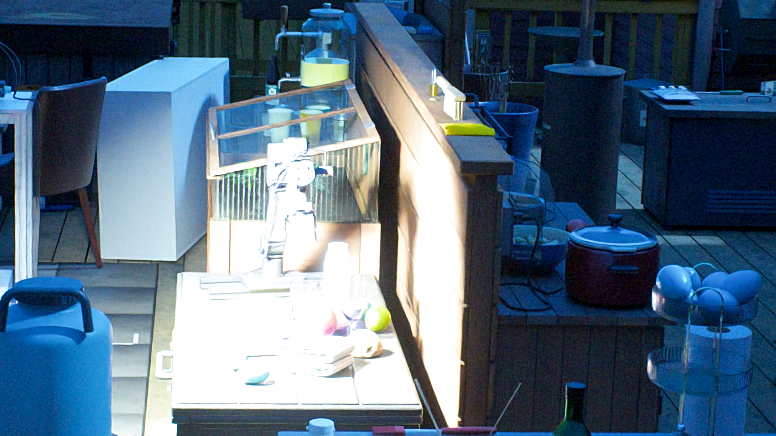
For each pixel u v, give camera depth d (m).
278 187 5.608
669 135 9.630
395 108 6.368
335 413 4.782
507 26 12.326
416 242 5.711
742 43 11.767
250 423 4.769
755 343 7.775
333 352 4.985
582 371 4.851
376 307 5.402
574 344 4.834
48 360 3.108
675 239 9.556
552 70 9.359
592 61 9.412
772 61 11.858
